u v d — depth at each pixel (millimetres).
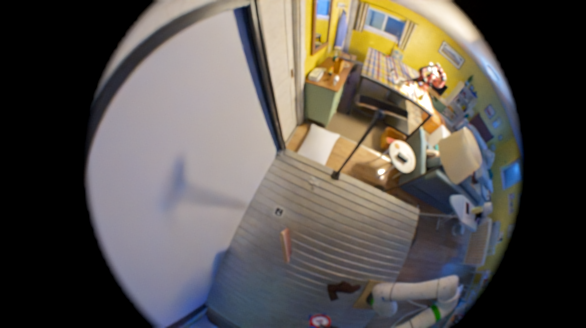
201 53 179
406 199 1721
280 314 535
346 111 2324
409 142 1786
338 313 535
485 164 1327
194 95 233
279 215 827
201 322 603
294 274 678
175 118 208
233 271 658
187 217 338
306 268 696
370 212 830
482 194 1168
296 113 1943
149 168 170
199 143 319
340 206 850
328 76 1503
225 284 605
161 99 149
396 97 2073
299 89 1501
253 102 482
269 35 650
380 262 686
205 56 195
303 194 880
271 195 874
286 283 650
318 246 754
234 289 597
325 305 574
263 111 580
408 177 1527
